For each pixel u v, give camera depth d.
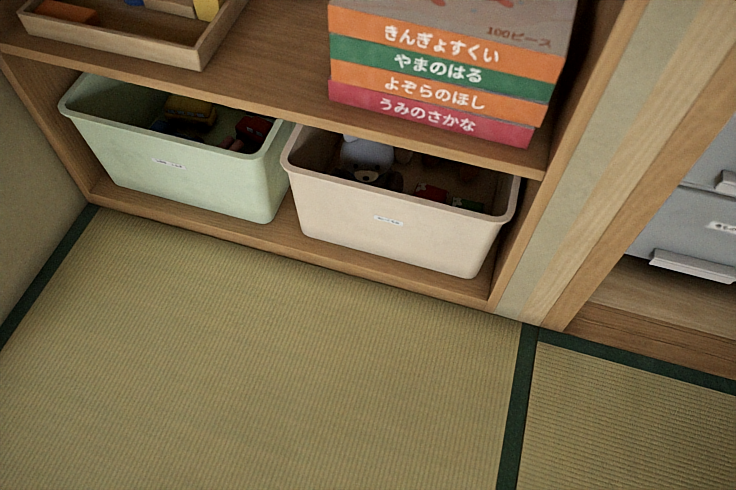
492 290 0.989
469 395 0.969
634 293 1.083
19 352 0.993
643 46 0.540
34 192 1.017
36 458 0.899
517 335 1.031
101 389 0.961
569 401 0.967
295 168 0.906
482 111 0.716
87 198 1.160
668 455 0.922
